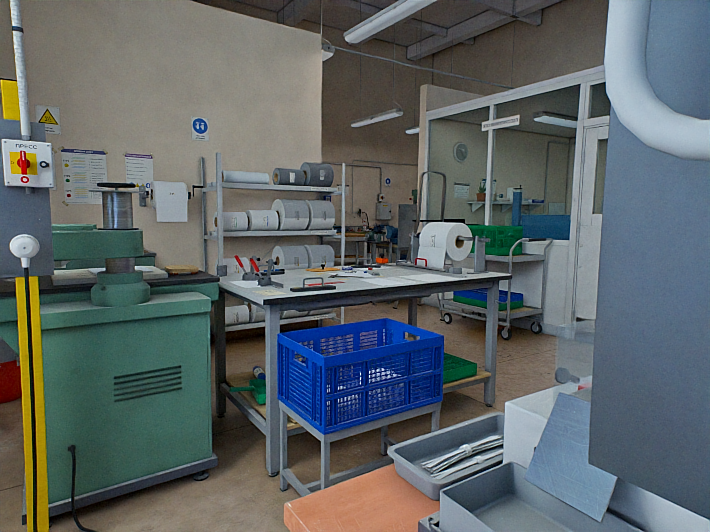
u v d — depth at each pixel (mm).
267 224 4262
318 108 4826
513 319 5203
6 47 3436
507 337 4586
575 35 7806
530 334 4847
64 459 1854
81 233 1775
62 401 1830
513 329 5048
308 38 4696
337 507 712
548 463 616
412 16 7964
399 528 667
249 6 8175
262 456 2378
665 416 268
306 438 2567
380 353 1843
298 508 709
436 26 8958
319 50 4774
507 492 706
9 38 3441
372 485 769
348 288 2325
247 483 2145
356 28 4492
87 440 1890
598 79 4327
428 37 9550
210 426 2160
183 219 3895
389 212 10064
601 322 295
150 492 2081
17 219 1551
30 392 1550
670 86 258
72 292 1996
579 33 7750
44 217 1589
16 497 2059
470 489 660
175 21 4019
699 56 247
